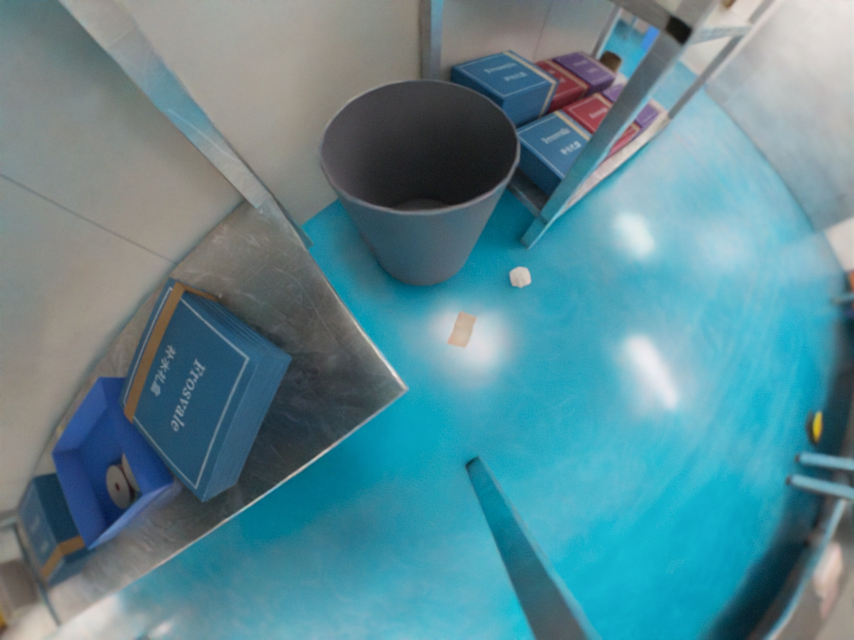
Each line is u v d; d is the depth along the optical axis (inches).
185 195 13.29
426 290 23.79
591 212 25.84
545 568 6.58
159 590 15.04
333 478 20.14
